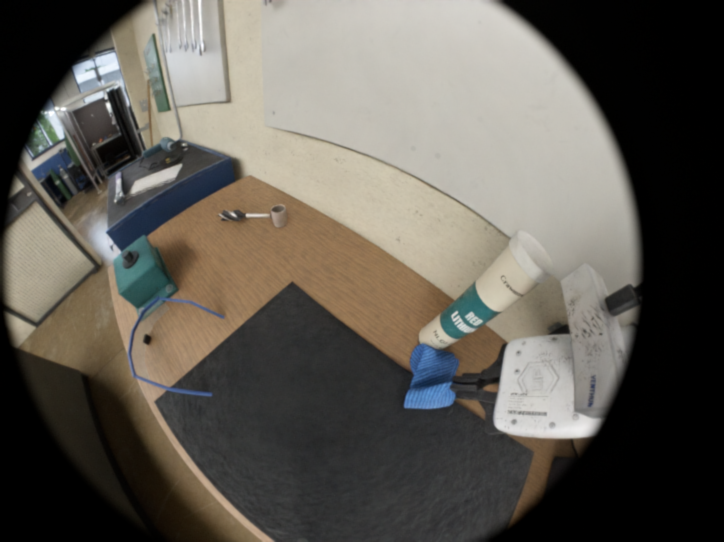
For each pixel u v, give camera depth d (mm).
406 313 340
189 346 274
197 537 321
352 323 326
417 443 199
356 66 198
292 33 195
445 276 356
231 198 520
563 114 74
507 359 137
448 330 236
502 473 137
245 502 136
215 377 248
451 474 158
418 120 207
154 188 465
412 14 102
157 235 423
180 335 282
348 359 285
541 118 96
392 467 179
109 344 909
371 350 294
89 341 868
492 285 160
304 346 294
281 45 223
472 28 80
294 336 302
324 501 148
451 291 364
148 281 285
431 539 92
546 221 151
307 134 349
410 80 172
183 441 175
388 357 287
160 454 587
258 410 227
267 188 553
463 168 207
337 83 236
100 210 1942
